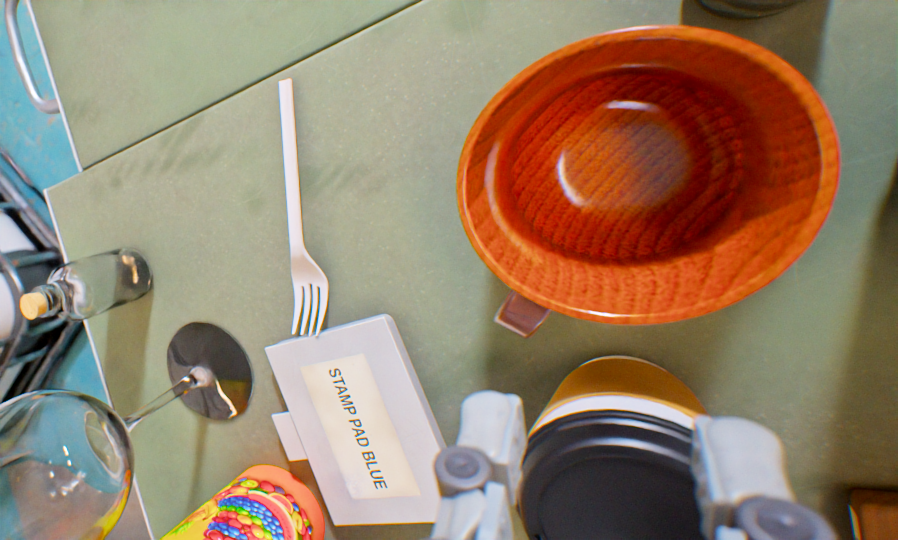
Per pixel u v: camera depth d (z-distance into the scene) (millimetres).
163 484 447
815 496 228
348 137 315
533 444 198
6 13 487
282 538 326
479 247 203
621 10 238
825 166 151
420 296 306
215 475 413
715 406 241
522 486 195
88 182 440
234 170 361
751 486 113
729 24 220
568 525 188
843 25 203
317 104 322
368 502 328
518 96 195
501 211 221
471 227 204
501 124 203
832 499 225
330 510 344
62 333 1754
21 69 488
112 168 423
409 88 292
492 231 209
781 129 164
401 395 306
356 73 306
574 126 243
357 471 328
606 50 178
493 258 202
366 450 323
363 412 320
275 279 357
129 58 408
